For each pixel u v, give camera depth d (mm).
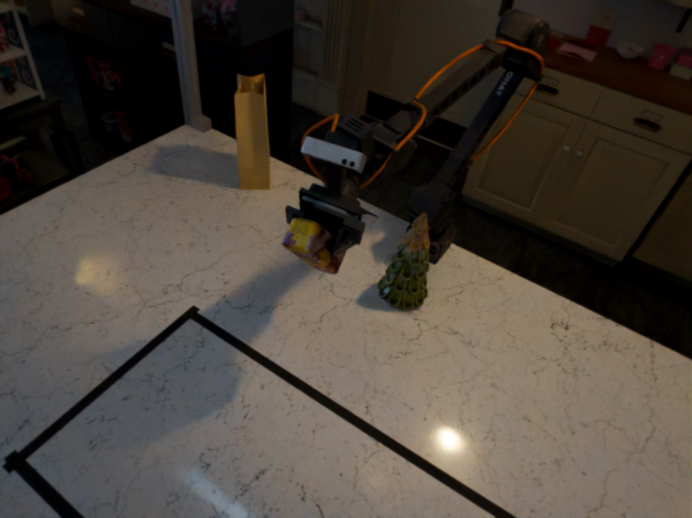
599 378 994
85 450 780
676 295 2413
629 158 2111
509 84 1028
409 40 2898
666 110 1931
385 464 819
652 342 1080
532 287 1166
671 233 2285
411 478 807
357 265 1156
